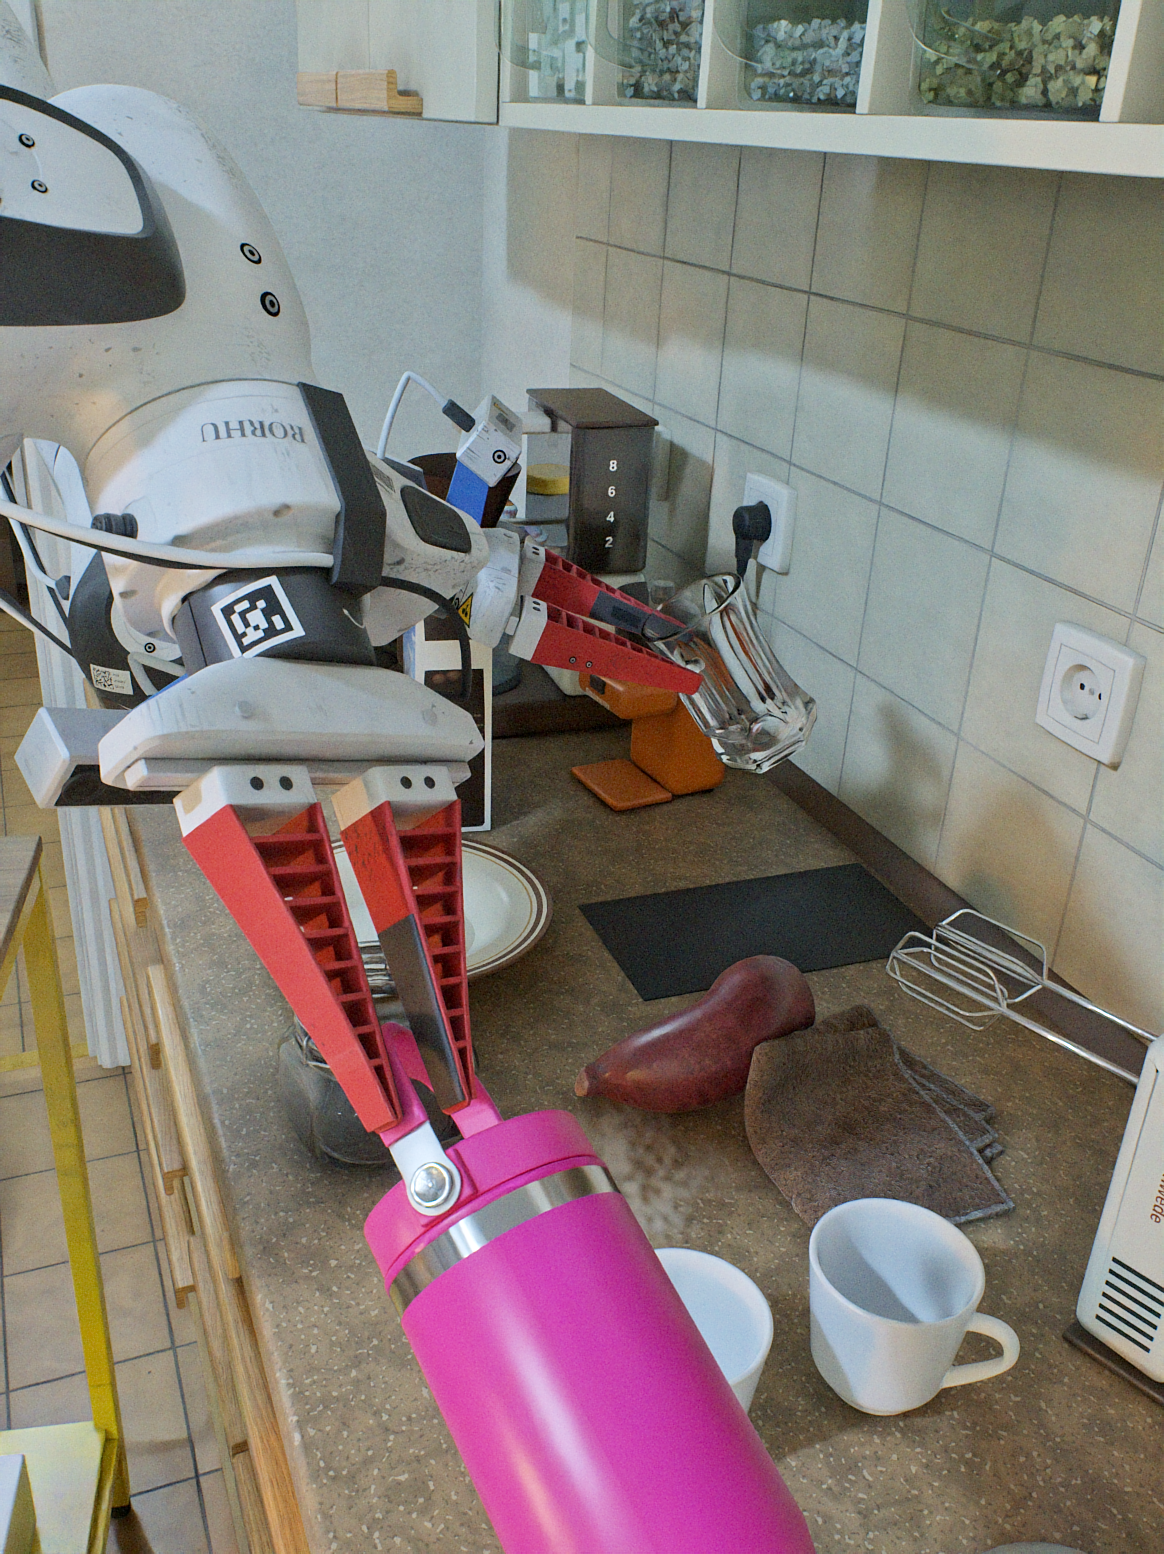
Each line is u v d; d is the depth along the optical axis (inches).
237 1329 32.18
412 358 78.91
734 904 44.77
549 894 41.94
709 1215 31.99
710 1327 26.68
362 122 72.69
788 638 52.11
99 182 15.85
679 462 58.62
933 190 41.12
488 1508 14.47
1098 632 37.11
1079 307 36.27
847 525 47.52
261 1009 38.35
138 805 18.79
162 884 44.16
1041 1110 36.10
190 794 15.53
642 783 51.74
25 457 73.17
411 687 17.79
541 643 28.20
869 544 46.45
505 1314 14.49
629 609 32.51
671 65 31.28
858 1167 32.78
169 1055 41.25
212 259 17.29
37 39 65.40
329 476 16.89
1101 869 38.13
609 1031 38.26
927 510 43.31
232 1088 35.22
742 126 27.58
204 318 16.99
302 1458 25.74
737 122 27.74
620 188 60.57
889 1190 32.20
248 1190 31.96
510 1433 14.11
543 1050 37.33
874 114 23.87
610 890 45.28
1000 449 39.81
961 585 42.22
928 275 41.83
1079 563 37.44
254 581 16.45
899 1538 24.86
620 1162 33.47
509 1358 14.31
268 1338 28.24
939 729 44.15
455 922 17.11
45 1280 73.77
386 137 73.45
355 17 49.26
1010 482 39.59
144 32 67.24
